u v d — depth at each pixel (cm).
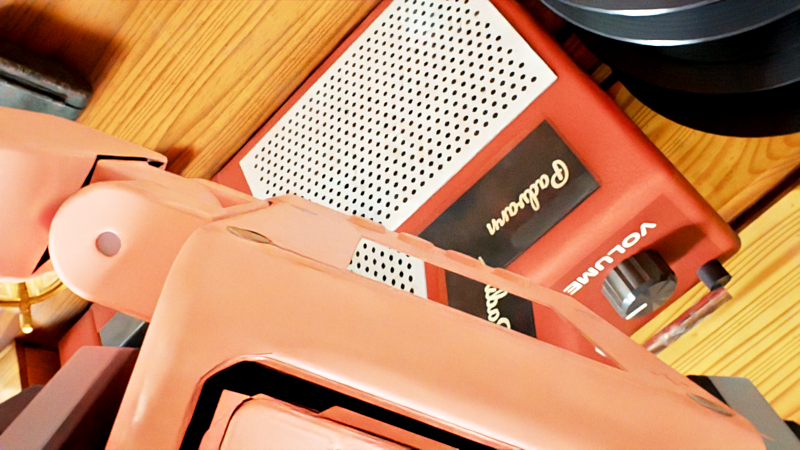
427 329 7.5
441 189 34.6
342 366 7.2
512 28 34.9
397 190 36.0
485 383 7.3
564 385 7.5
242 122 44.2
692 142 49.5
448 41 37.0
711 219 32.8
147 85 39.9
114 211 8.7
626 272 31.7
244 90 42.6
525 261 30.9
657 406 7.6
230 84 42.0
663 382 8.4
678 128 50.3
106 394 8.7
